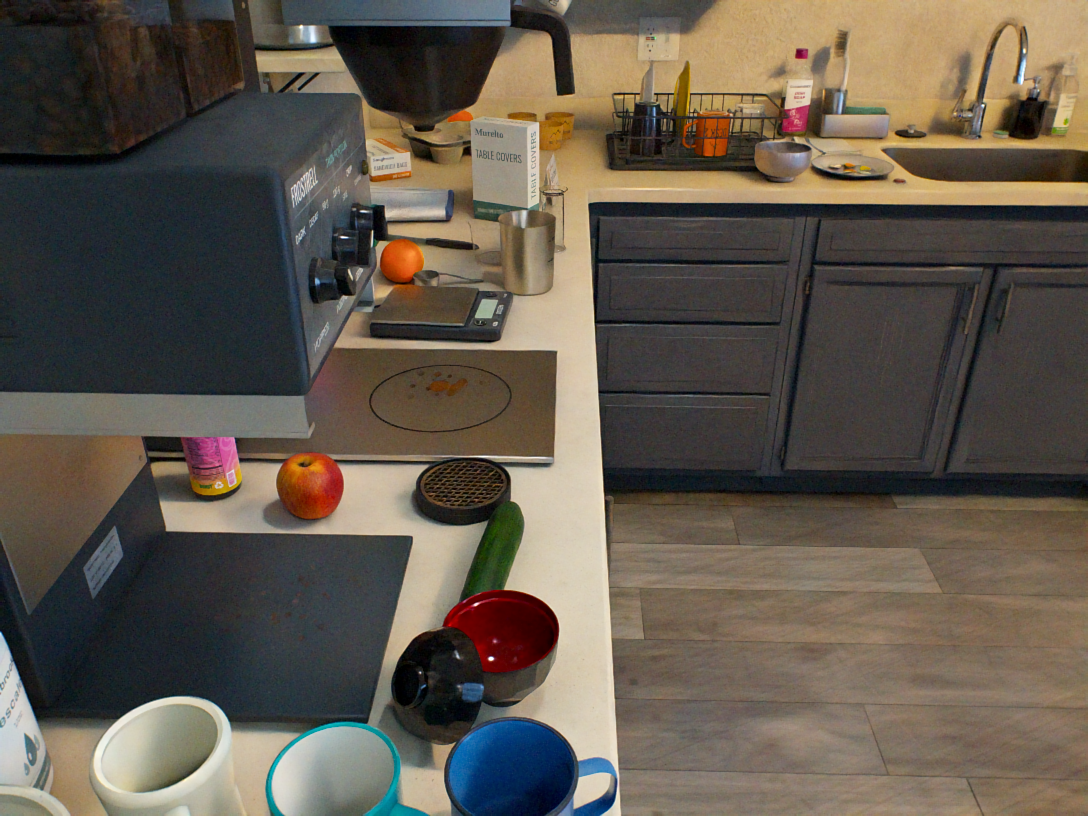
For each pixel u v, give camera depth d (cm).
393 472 104.3
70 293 54.1
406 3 84.5
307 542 90.3
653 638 209.6
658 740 184.0
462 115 254.1
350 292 58.3
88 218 51.8
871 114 254.5
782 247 217.5
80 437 74.8
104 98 49.3
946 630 212.0
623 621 214.6
